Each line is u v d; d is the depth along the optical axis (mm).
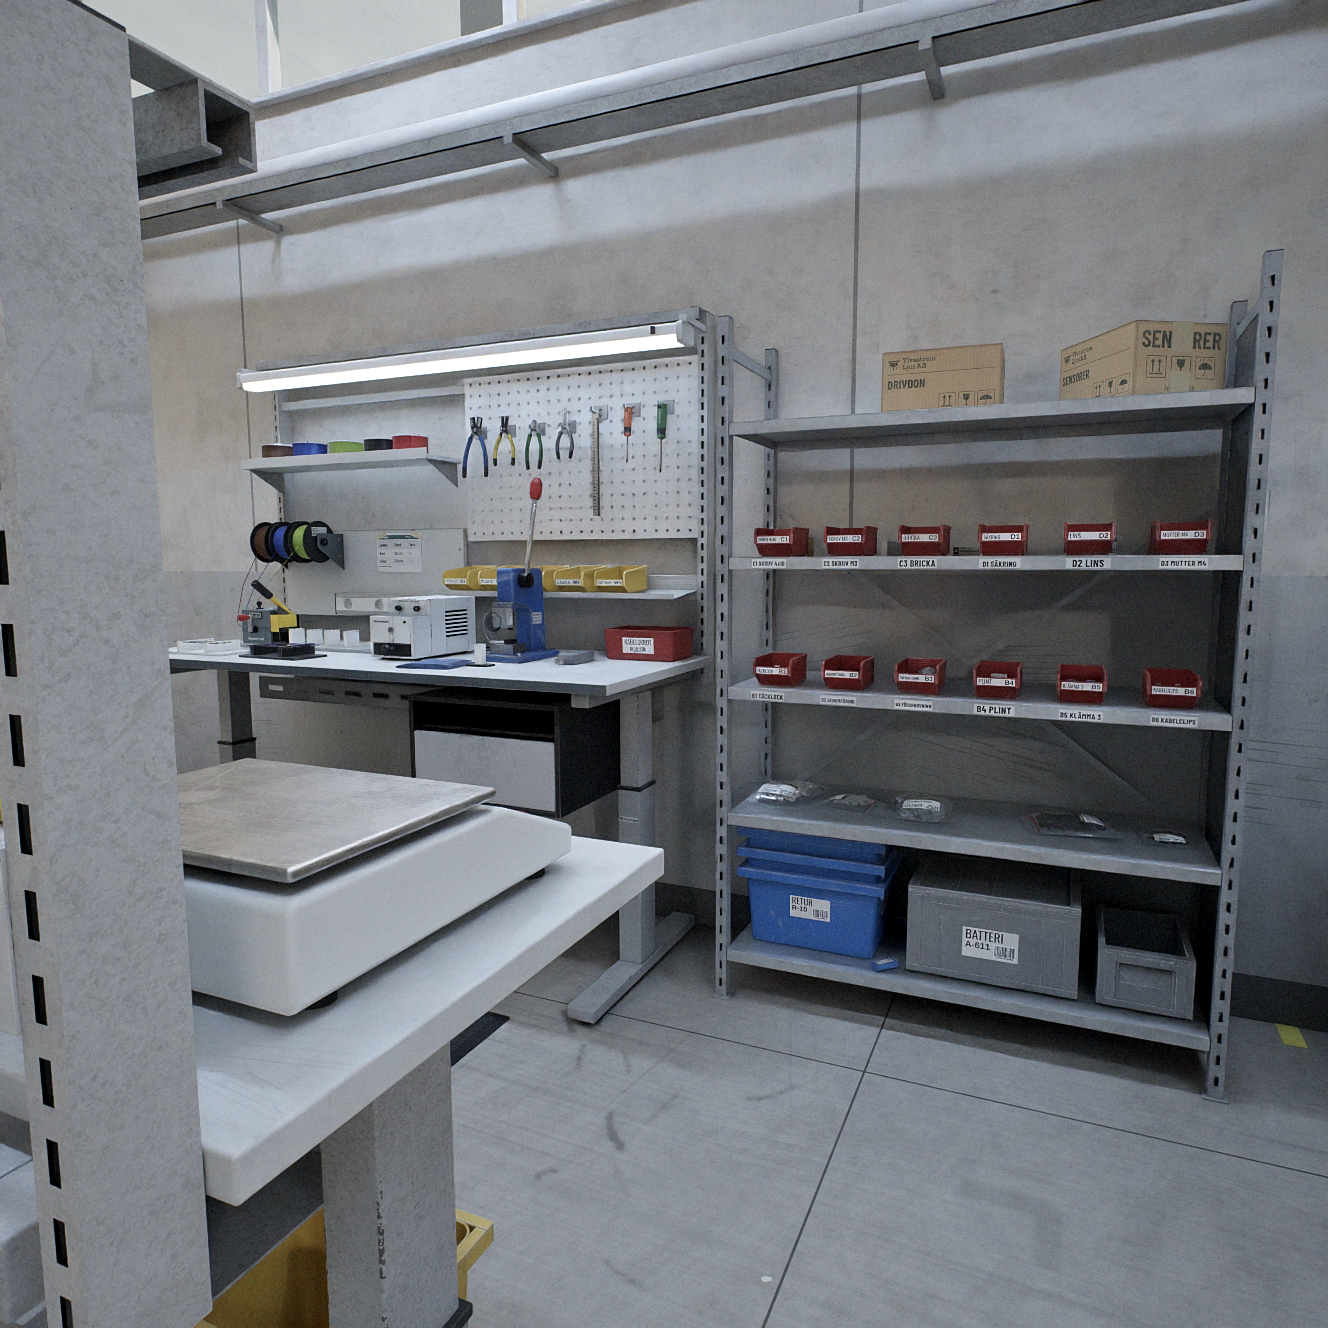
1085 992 2170
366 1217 663
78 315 372
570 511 2877
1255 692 2233
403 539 3154
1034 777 2465
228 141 451
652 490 2753
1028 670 2443
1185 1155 1786
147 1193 418
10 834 380
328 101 3192
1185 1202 1655
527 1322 1398
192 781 764
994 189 2354
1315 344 2111
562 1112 1930
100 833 390
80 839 382
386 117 3100
